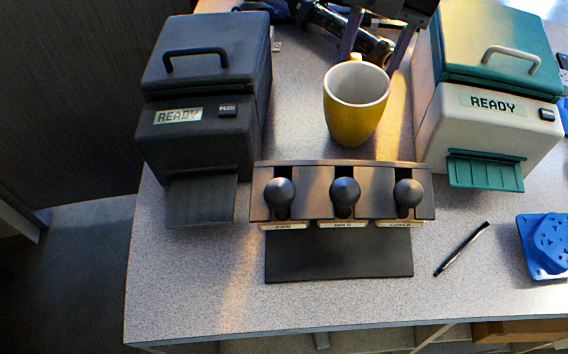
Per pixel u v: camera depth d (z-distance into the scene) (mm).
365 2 342
